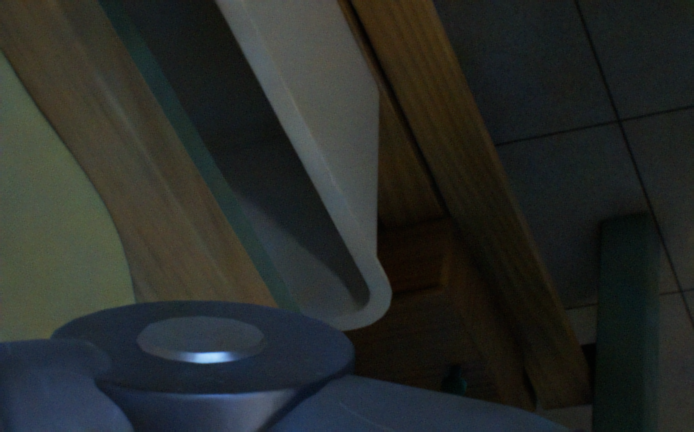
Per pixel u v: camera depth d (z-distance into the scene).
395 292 1.402
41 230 0.672
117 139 0.631
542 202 1.717
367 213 1.231
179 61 1.359
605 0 1.527
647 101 1.603
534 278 1.486
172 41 1.345
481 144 1.382
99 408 0.098
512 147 1.670
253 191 1.359
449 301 1.386
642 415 1.514
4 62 0.610
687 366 1.863
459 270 1.428
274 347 0.107
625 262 1.662
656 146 1.642
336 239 1.284
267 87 1.080
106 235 0.668
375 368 1.459
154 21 1.333
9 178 0.653
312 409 0.100
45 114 0.627
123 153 0.635
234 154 1.400
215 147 1.415
